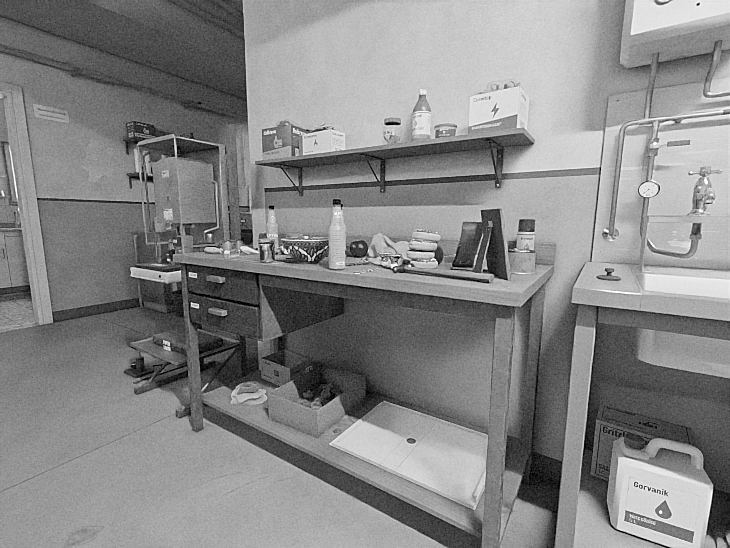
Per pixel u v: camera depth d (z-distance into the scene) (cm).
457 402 163.1
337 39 174.4
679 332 72.8
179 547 115.9
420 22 151.0
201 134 471.5
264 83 204.9
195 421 176.5
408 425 155.5
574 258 130.4
